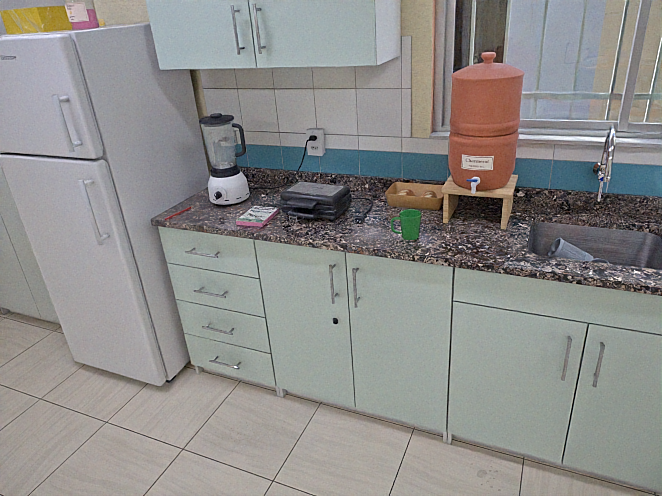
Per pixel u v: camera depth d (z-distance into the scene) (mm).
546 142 1895
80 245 2218
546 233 1947
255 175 2508
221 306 2270
